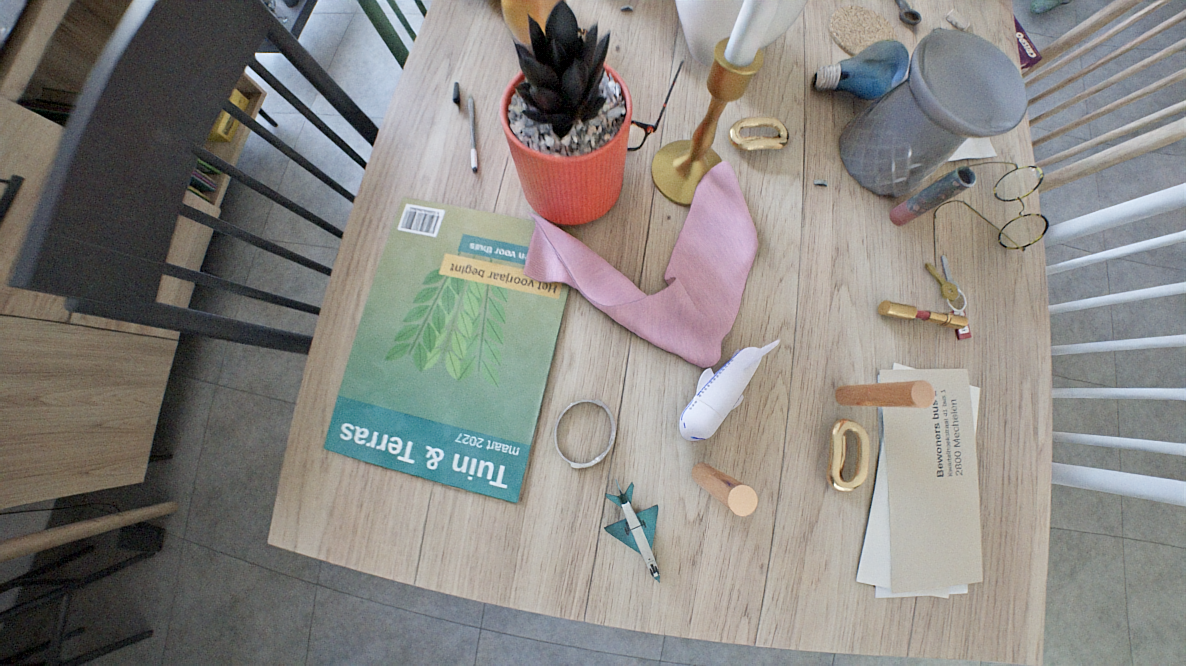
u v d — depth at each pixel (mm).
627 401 306
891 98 279
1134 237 1126
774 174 336
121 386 827
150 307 261
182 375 1066
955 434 294
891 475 290
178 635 943
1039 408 301
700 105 348
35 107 722
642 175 336
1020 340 311
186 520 996
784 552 286
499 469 294
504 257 320
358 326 312
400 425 299
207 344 1081
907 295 318
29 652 843
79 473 755
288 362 1070
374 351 308
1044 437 297
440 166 339
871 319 315
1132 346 325
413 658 943
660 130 344
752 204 332
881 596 279
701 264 318
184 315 289
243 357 1073
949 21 369
